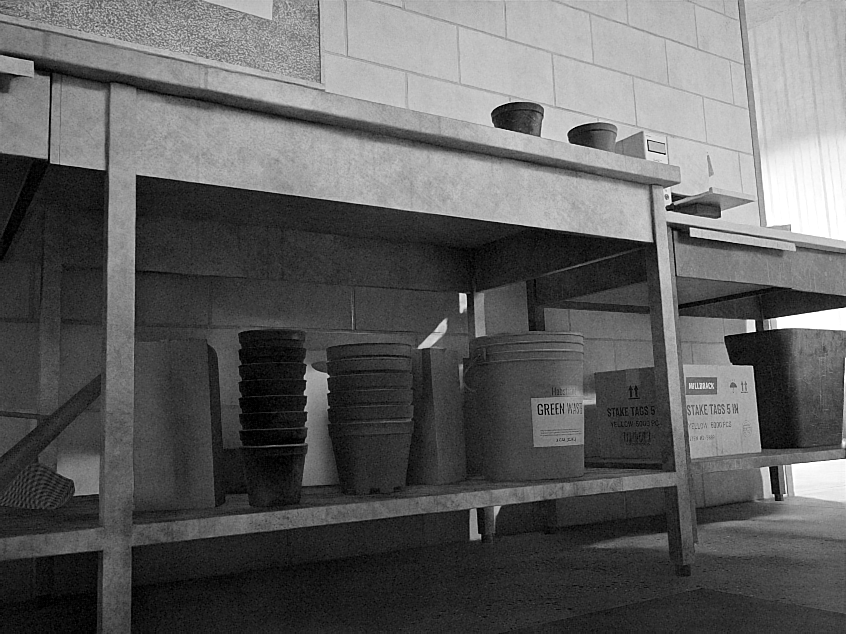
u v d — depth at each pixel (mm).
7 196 1293
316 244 2103
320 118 1340
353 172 1380
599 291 2256
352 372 1452
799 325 6342
